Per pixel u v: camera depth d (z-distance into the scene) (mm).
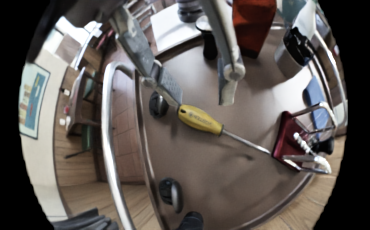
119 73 1642
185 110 191
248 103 191
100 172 1307
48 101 489
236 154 177
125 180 1126
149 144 234
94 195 532
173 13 539
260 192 138
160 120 239
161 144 225
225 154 184
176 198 132
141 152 211
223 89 58
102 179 1263
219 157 186
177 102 91
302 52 102
